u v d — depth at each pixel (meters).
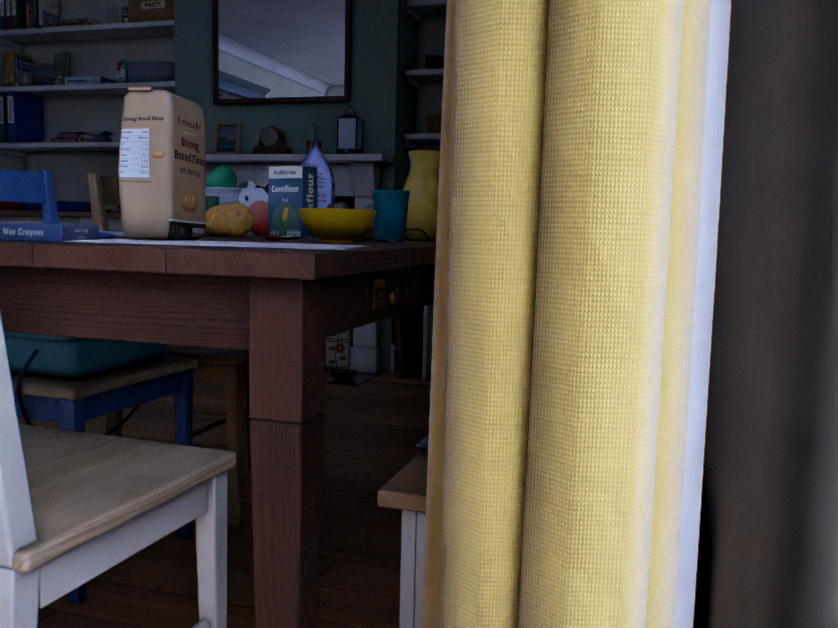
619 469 0.185
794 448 0.459
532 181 0.190
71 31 4.673
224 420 2.299
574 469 0.185
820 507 0.384
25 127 4.915
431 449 0.316
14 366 1.636
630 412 0.183
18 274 0.996
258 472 0.888
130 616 1.551
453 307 0.203
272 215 1.679
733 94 0.984
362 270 0.944
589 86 0.175
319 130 4.144
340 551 1.882
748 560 0.619
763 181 0.659
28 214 4.714
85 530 0.850
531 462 0.194
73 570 0.862
